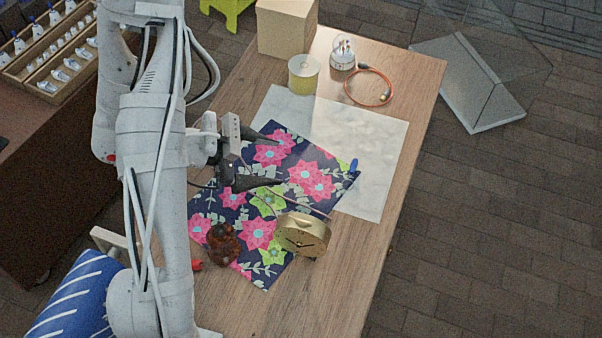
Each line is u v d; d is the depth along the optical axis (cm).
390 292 197.3
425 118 128.6
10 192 153.2
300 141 123.2
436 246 208.7
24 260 171.8
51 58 162.4
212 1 273.6
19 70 162.5
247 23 280.2
